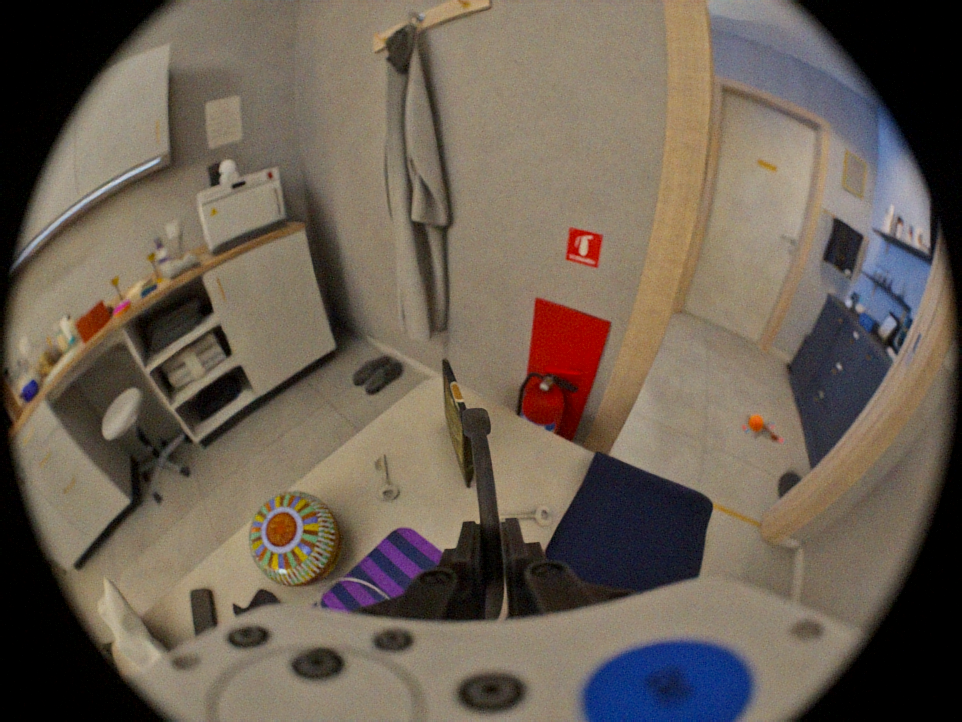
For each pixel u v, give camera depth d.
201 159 0.790
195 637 0.140
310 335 1.465
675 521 0.344
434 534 0.375
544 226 0.774
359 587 0.298
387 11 0.509
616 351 0.840
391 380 1.556
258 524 0.283
